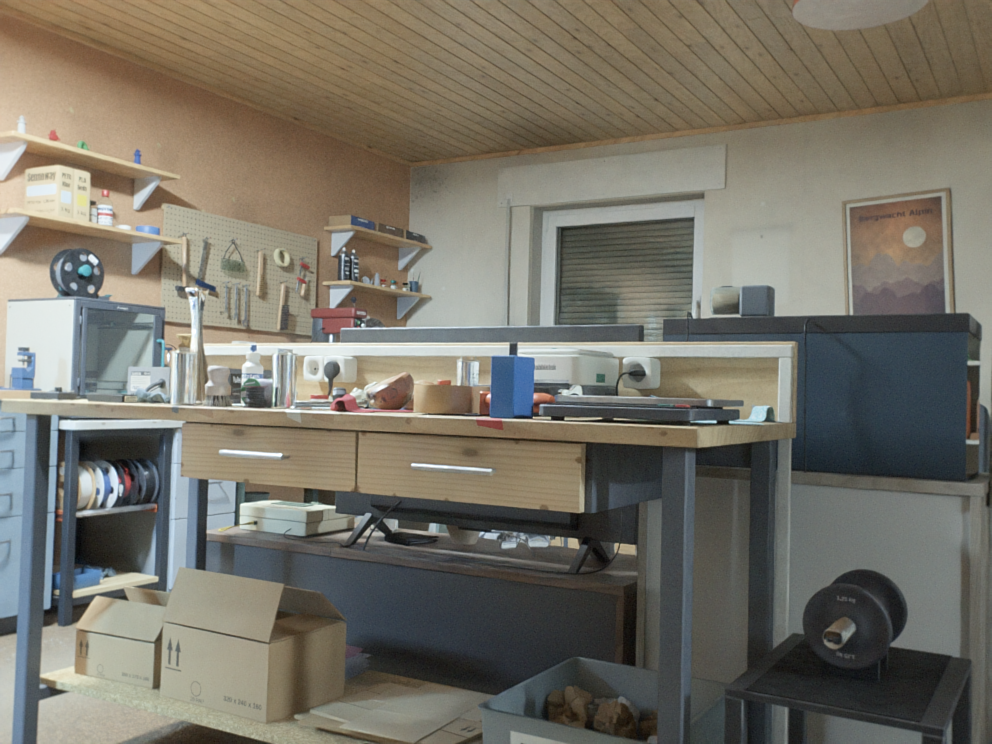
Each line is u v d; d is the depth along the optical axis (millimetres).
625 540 2319
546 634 2252
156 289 4698
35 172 4054
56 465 3753
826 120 5166
